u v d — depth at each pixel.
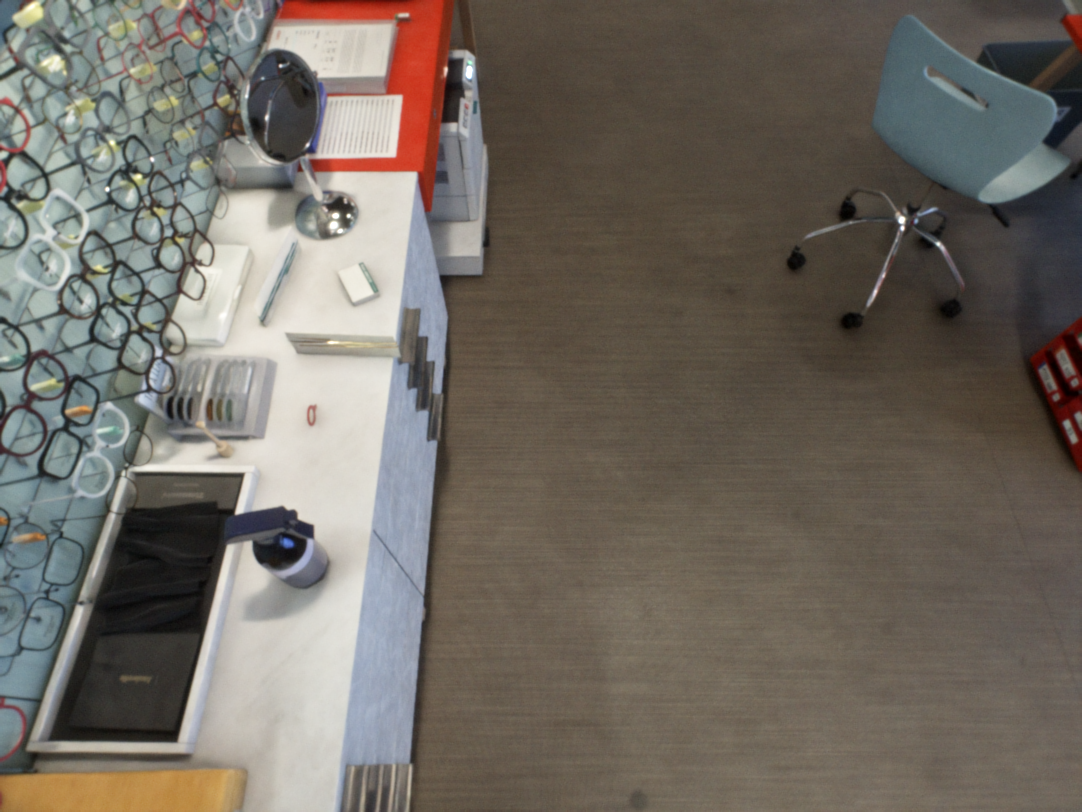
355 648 0.981
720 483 1.914
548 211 2.430
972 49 2.859
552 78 2.793
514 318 2.201
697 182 2.495
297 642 0.985
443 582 1.784
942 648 1.695
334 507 1.086
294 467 1.120
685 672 1.671
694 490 1.905
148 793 0.833
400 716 1.295
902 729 1.607
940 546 1.821
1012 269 2.282
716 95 2.732
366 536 1.062
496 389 2.071
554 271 2.295
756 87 2.754
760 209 2.426
